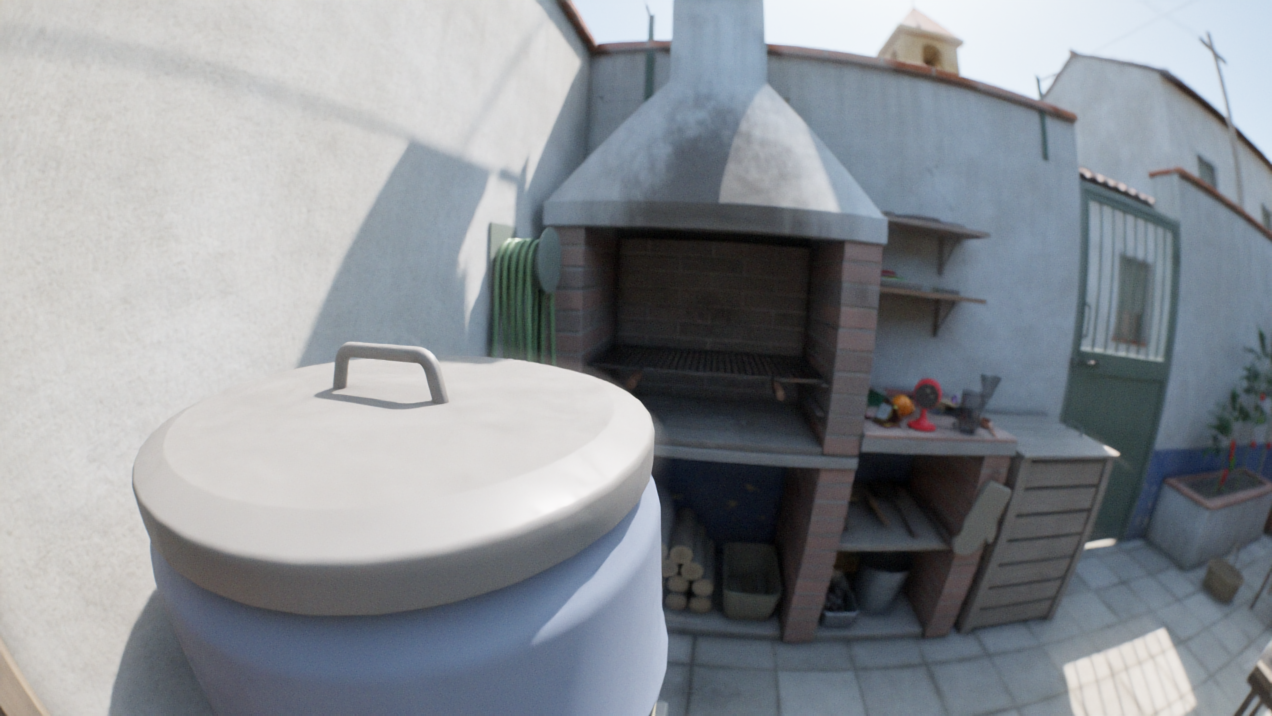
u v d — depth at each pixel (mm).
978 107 1504
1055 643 1172
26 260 138
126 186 247
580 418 347
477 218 1044
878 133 1627
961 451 1265
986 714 975
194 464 197
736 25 1375
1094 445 1261
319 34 461
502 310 1150
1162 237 1475
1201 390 1401
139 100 229
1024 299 1626
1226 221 1141
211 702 177
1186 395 1444
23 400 144
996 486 1247
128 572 252
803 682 1307
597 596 256
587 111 1804
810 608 1465
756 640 1540
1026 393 1696
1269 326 1082
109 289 249
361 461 240
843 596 1678
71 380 206
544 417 343
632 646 295
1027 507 1276
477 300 1090
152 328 312
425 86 750
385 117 661
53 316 180
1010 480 1301
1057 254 1549
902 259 1711
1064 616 1302
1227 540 1050
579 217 1335
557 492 243
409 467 241
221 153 367
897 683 1228
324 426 282
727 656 1463
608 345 1798
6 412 121
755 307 1791
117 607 223
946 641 1380
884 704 1147
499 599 216
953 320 1713
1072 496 1231
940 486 1558
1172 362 1450
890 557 1693
